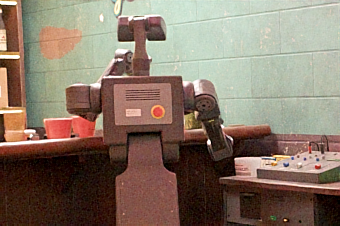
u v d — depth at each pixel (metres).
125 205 2.666
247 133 3.616
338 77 3.424
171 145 2.778
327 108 3.480
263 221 3.088
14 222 3.117
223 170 3.795
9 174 3.099
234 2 3.882
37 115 5.392
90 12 4.834
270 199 3.052
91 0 4.818
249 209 3.210
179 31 4.211
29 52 5.421
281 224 3.016
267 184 3.033
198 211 3.760
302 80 3.580
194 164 3.738
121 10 4.591
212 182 3.817
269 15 3.710
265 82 3.756
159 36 2.853
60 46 5.117
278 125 3.709
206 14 4.042
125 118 2.734
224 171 3.809
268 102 3.749
